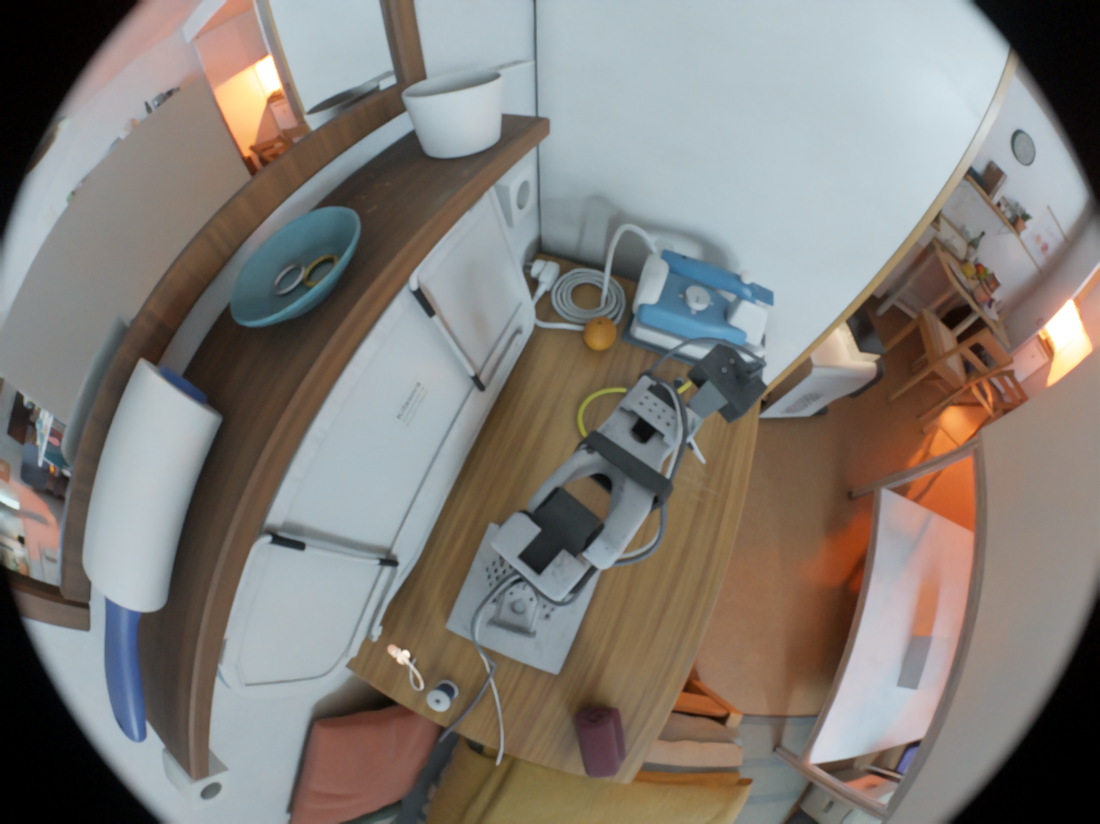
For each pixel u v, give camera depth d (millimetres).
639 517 192
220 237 113
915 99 126
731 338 470
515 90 325
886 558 889
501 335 447
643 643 357
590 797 384
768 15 154
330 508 250
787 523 1200
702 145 345
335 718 331
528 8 238
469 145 187
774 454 1327
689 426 265
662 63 266
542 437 470
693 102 297
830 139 246
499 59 264
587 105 353
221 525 95
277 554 199
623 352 527
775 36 174
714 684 942
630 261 581
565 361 520
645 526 421
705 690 841
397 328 280
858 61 140
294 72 98
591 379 507
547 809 368
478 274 365
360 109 155
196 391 93
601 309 555
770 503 1239
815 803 472
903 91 130
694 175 389
